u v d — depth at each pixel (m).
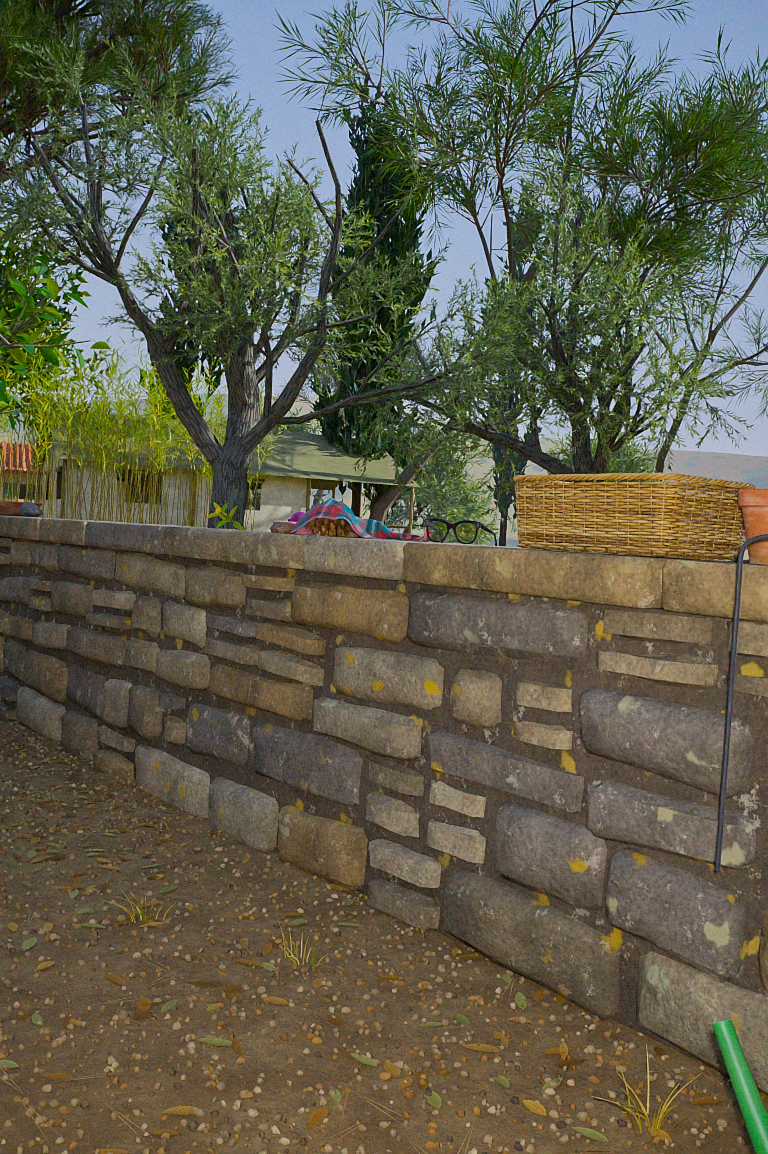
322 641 2.081
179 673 2.484
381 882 1.914
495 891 1.664
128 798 2.572
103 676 2.921
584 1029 1.468
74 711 3.075
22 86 15.966
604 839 1.530
